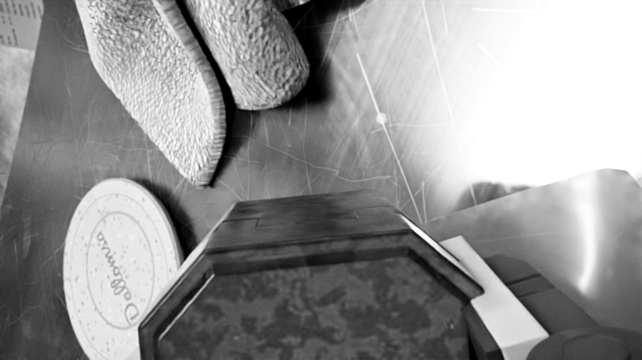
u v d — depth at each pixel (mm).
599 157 123
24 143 302
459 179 143
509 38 135
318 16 172
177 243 212
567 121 127
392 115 156
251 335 62
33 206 297
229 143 200
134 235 227
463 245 82
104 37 224
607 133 122
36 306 295
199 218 212
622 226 102
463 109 142
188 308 61
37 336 294
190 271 62
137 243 225
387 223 67
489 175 138
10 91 854
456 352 65
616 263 102
